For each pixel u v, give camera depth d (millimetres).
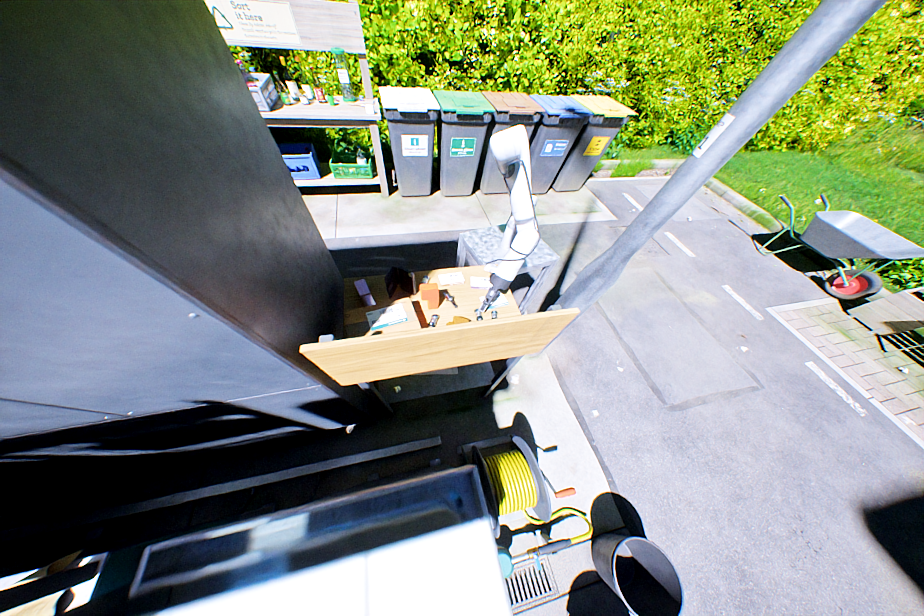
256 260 503
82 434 695
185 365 485
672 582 1101
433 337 640
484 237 1446
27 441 658
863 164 4529
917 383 2067
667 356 2017
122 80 289
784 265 2847
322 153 3203
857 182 4099
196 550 369
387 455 1384
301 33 2032
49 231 230
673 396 1824
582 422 1665
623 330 2131
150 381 512
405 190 2911
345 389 966
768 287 2605
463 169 2780
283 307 583
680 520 1402
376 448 1482
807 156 4586
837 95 3844
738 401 1843
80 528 1193
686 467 1560
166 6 373
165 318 360
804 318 2391
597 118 2548
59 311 311
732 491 1505
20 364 383
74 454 842
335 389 852
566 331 2077
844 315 2462
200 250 365
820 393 1937
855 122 4485
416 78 2948
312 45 2099
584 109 2503
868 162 4509
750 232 3189
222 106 471
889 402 1942
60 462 891
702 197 3626
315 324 763
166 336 396
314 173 2687
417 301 1050
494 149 773
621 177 3786
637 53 3113
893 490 1581
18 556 934
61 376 433
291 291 637
